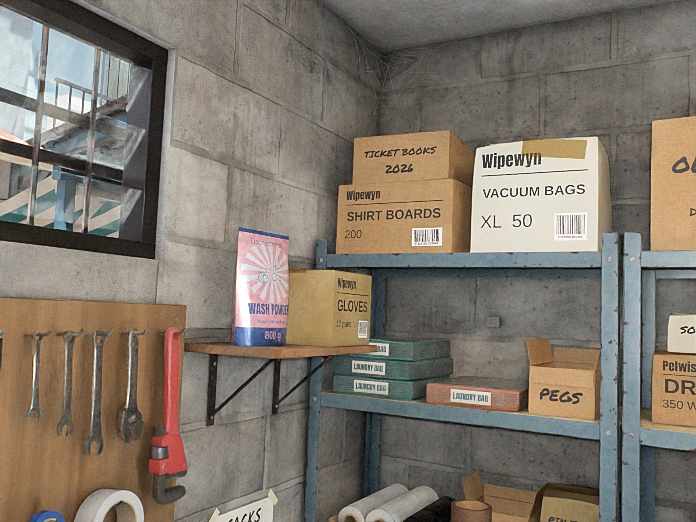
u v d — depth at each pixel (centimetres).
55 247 114.7
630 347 144.0
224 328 153.6
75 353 115.8
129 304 126.4
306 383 183.9
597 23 192.1
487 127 205.6
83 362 117.2
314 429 180.8
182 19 142.0
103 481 120.9
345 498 202.8
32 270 110.8
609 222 172.9
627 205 183.7
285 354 133.2
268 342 141.9
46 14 118.1
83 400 117.2
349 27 206.2
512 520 172.7
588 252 150.2
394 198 178.1
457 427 201.6
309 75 185.9
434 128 214.4
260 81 166.1
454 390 164.8
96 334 115.3
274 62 171.3
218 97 152.1
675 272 174.9
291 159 178.0
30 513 108.1
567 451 185.5
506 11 192.7
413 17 199.0
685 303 174.5
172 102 139.3
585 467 182.8
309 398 185.3
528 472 190.2
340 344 155.1
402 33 210.6
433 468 204.1
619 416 157.6
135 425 122.2
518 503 186.7
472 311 202.6
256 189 164.5
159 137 138.9
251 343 139.1
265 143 167.8
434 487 203.4
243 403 159.6
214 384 149.8
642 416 159.2
